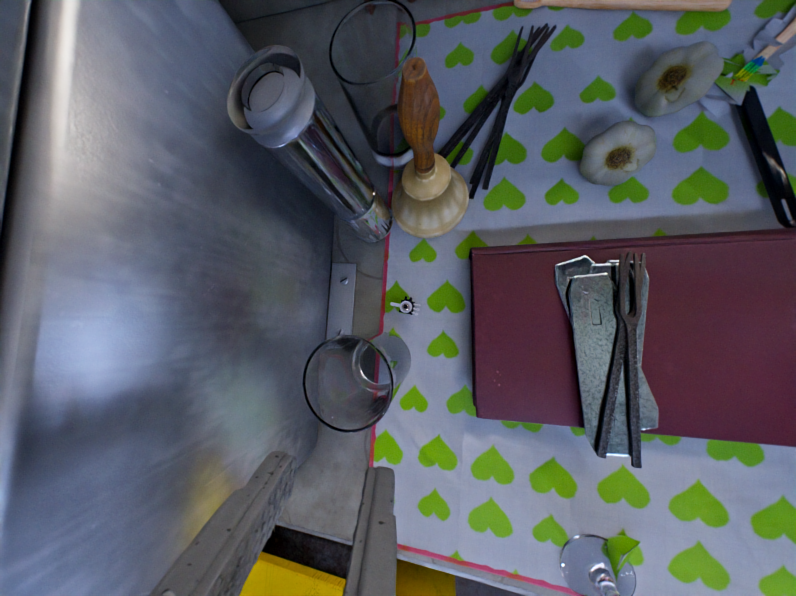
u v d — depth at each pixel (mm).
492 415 236
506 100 269
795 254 196
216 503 168
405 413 284
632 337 203
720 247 207
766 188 222
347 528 292
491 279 243
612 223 251
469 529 263
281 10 354
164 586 61
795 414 191
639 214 247
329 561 1204
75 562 104
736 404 198
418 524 274
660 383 209
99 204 104
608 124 258
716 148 237
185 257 139
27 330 90
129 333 117
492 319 241
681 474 228
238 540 74
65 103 95
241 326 180
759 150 222
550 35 264
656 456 233
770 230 204
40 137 92
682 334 208
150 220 122
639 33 257
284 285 225
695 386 204
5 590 87
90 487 107
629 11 260
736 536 218
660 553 228
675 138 244
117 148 109
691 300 208
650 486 232
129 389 118
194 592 61
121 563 119
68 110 95
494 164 272
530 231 267
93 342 105
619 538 231
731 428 198
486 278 244
